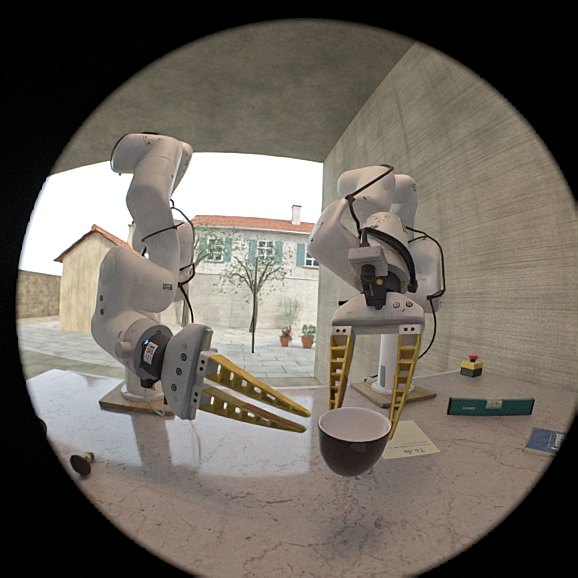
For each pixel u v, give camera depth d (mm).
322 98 2045
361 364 2190
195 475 274
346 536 185
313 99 2070
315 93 1966
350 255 266
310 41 1216
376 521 206
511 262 811
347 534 188
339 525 205
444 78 928
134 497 188
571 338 508
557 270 577
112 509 150
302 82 1795
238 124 2507
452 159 1088
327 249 399
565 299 544
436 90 1042
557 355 565
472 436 378
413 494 248
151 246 388
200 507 211
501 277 871
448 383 755
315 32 1100
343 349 286
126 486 202
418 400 613
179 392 247
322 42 1222
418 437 411
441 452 344
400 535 175
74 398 381
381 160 1868
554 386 555
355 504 242
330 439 183
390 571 124
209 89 1778
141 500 188
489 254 935
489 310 941
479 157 893
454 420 466
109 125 1851
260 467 323
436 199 1277
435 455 339
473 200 996
